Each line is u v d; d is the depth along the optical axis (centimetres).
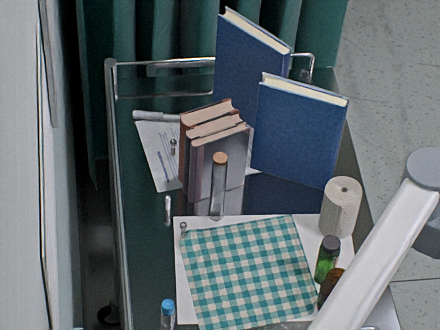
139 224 183.2
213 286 175.9
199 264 178.4
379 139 312.8
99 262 281.3
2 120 65.2
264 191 188.9
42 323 93.6
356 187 177.9
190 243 180.9
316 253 181.1
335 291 83.0
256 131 184.1
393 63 332.7
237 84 193.2
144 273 177.0
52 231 114.5
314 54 228.0
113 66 199.6
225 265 178.6
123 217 177.9
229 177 185.8
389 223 87.2
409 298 278.8
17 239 71.2
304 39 226.6
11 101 73.5
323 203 179.2
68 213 193.9
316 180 188.4
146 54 232.5
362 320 82.1
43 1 122.6
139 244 180.6
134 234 181.8
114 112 192.3
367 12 346.7
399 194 89.3
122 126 196.9
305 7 220.7
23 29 92.6
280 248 181.2
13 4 81.8
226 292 175.2
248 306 173.8
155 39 214.8
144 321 171.3
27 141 88.5
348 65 331.2
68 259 177.0
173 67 211.5
